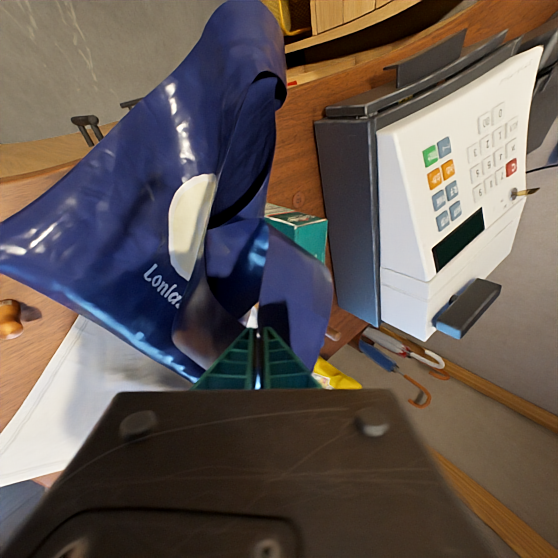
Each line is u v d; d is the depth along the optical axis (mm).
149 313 363
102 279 304
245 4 280
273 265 156
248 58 272
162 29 1072
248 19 279
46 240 265
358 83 473
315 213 511
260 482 52
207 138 336
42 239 264
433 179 409
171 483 52
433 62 445
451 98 434
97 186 282
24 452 360
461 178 452
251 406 69
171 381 434
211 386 109
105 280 306
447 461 1350
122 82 1047
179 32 1102
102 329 361
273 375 108
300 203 481
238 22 278
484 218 502
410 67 420
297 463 56
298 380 109
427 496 51
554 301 1101
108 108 1046
